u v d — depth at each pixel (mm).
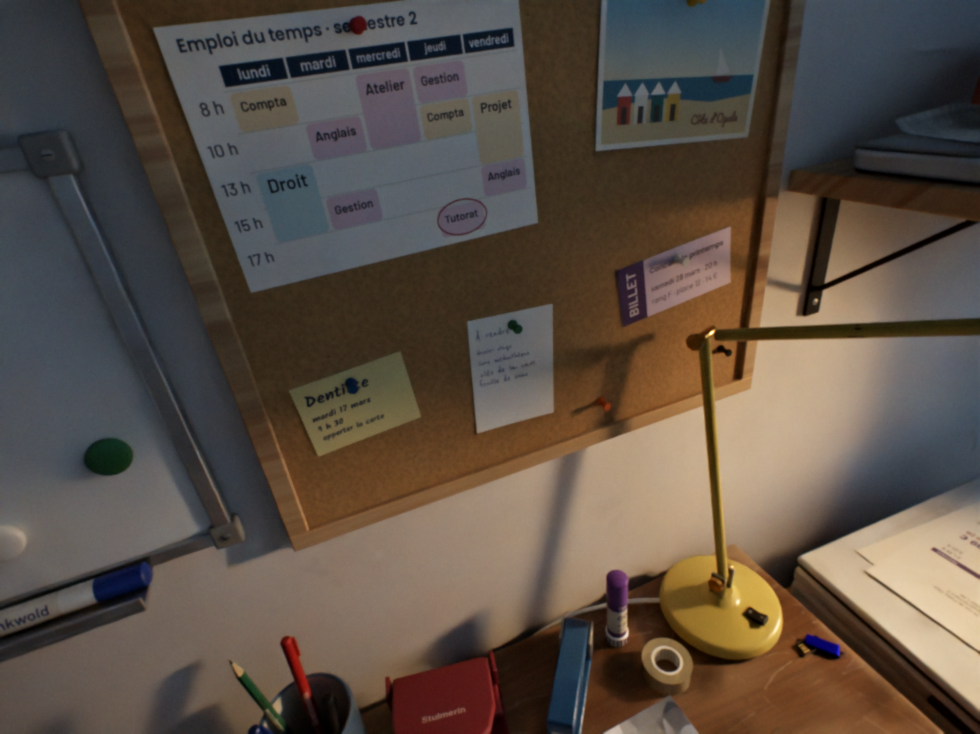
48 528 365
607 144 401
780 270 545
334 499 439
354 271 369
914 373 720
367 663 549
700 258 480
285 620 487
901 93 510
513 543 559
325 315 374
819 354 625
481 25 336
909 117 466
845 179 448
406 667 574
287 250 347
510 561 569
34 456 343
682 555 687
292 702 483
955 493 707
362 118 332
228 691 495
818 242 541
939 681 511
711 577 573
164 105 294
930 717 529
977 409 832
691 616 577
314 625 502
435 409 440
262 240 339
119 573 377
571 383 484
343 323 381
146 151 295
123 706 458
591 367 485
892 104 511
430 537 512
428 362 420
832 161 504
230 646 475
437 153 358
